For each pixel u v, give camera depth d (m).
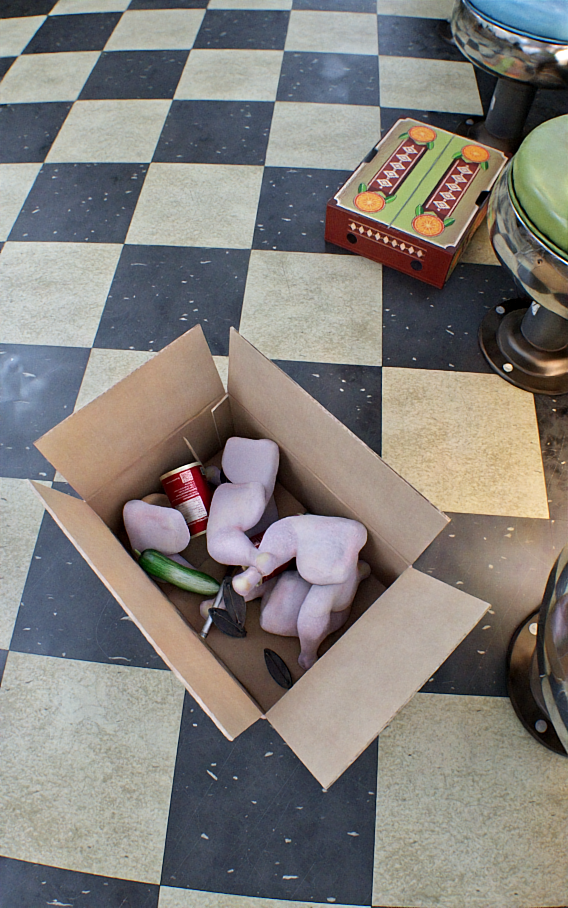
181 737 0.813
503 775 0.782
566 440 1.032
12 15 1.854
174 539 0.832
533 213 0.752
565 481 0.994
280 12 1.786
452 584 0.913
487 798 0.768
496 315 1.153
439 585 0.693
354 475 0.730
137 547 0.851
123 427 0.772
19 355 1.131
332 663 0.681
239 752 0.803
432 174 1.217
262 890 0.719
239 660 0.856
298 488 0.924
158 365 0.754
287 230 1.284
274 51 1.659
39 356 1.129
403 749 0.803
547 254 0.754
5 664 0.859
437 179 1.209
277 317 1.168
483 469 1.007
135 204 1.332
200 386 0.833
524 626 0.870
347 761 0.556
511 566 0.926
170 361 0.765
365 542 0.777
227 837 0.751
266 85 1.566
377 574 0.896
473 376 1.098
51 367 1.116
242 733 0.815
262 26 1.739
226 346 1.136
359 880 0.723
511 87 1.250
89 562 0.617
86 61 1.659
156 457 0.863
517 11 1.005
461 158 1.245
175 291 1.203
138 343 1.141
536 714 0.809
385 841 0.746
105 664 0.860
